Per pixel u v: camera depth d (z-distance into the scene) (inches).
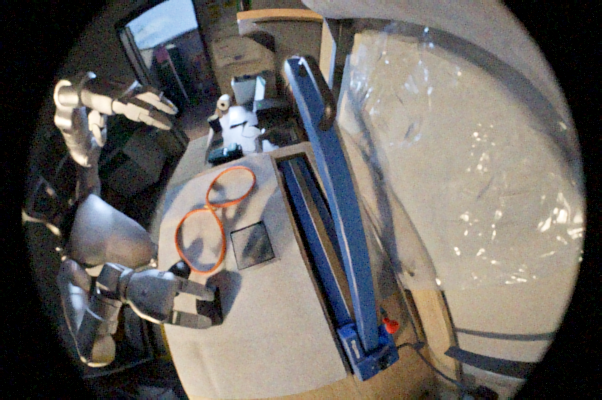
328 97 4.78
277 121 26.91
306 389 6.22
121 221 8.47
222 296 9.92
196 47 73.80
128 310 20.70
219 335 8.17
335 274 11.41
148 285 4.68
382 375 6.54
